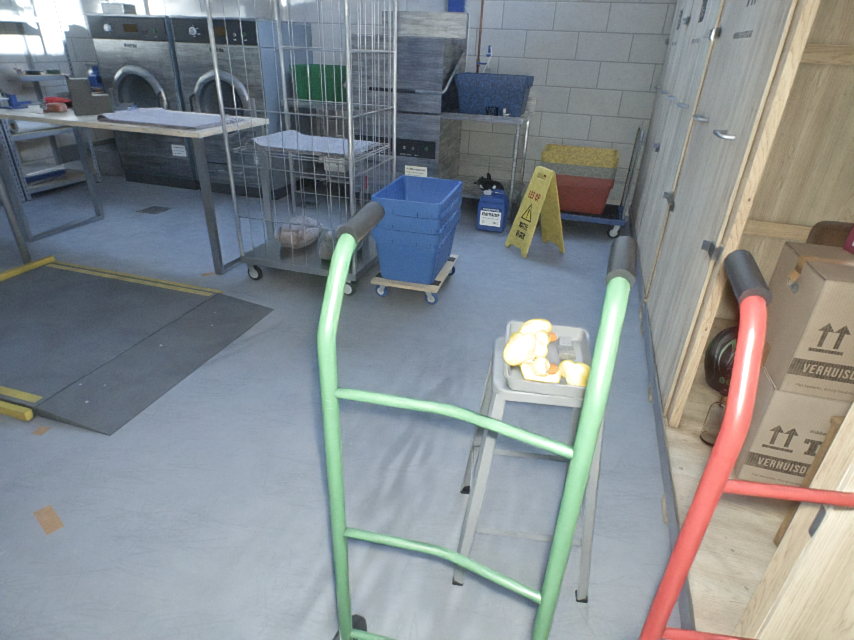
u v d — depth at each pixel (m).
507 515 1.718
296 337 2.694
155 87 4.737
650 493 1.828
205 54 4.507
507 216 4.519
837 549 0.837
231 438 1.998
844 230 2.268
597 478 1.297
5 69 3.387
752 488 0.594
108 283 3.081
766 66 1.488
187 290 3.036
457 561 0.828
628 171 4.443
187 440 1.979
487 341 2.730
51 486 1.755
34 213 4.340
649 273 2.956
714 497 0.599
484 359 2.572
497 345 1.406
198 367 2.414
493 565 1.550
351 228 0.688
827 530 0.827
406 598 1.448
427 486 1.818
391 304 3.075
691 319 1.826
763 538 1.514
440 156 4.483
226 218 4.413
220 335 2.657
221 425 2.063
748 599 1.341
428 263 2.941
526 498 1.786
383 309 3.014
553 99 4.684
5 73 3.391
